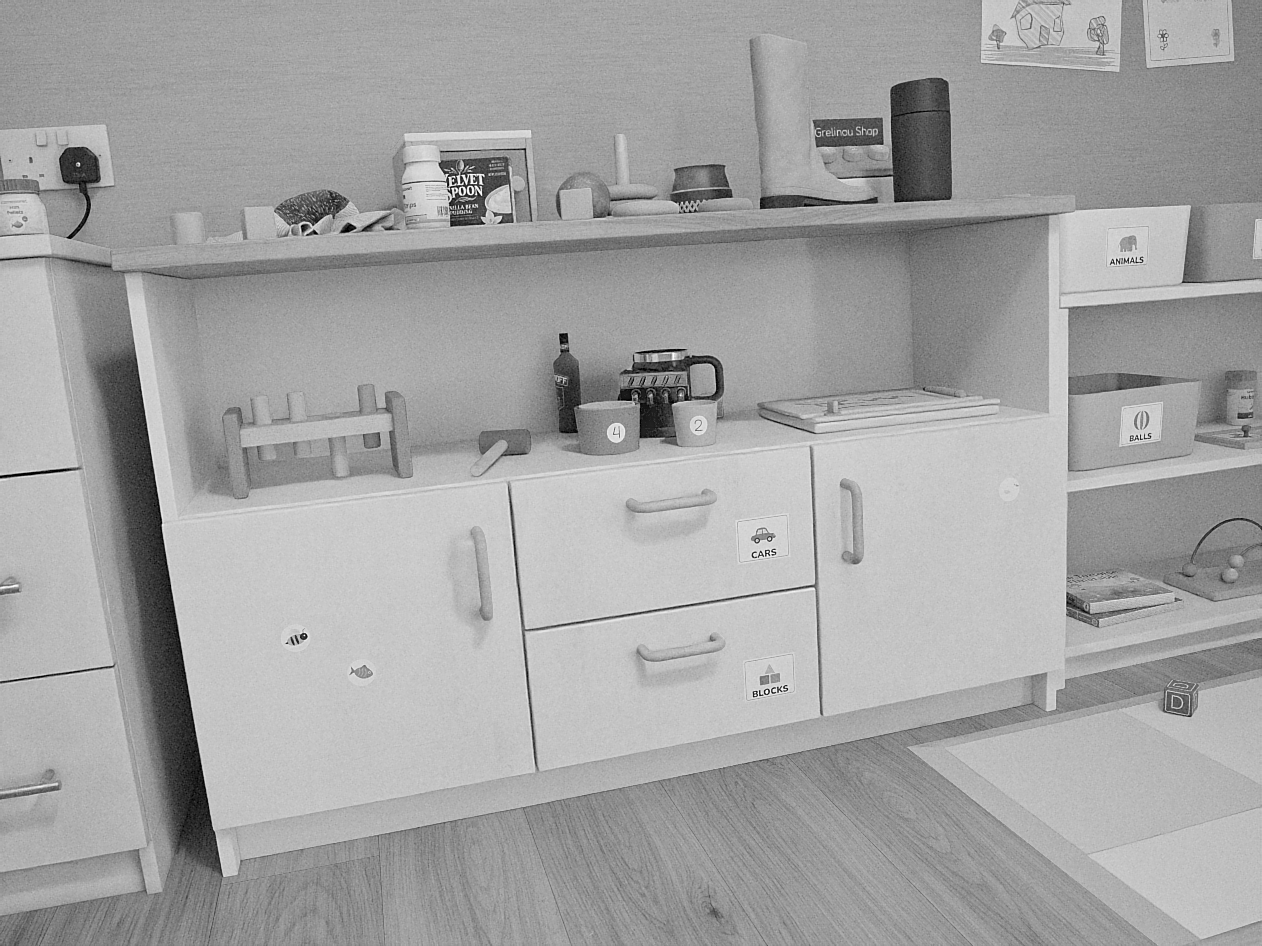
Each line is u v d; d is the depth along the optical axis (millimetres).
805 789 1350
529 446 1410
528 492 1234
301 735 1208
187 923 1140
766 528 1325
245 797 1202
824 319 1721
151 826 1197
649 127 1621
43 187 1400
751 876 1160
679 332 1658
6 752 1115
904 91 1343
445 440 1586
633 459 1305
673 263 1637
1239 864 1087
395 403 1268
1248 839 1132
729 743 1425
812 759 1432
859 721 1476
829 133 1599
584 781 1375
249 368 1492
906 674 1419
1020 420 1409
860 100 1707
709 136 1649
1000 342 1527
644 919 1095
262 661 1182
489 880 1190
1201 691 1527
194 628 1156
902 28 1707
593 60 1581
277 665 1188
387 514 1194
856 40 1688
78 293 1164
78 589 1108
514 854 1243
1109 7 1802
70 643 1115
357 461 1459
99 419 1196
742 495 1309
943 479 1384
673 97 1623
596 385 1635
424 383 1563
